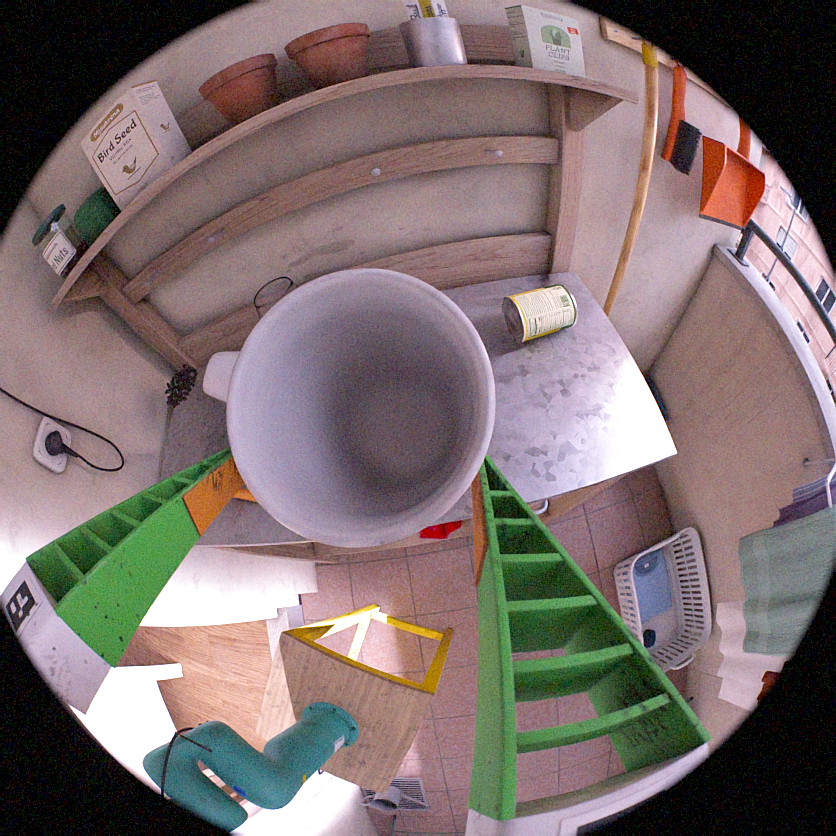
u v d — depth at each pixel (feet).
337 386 0.557
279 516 0.286
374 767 1.055
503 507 0.262
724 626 1.020
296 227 1.423
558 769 1.756
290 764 0.652
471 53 0.552
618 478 1.628
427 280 1.808
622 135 0.878
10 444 0.499
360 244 1.615
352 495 0.460
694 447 2.587
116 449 1.348
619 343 1.435
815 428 0.685
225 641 3.512
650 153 0.806
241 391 0.317
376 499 0.467
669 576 2.802
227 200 1.139
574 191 1.202
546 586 0.189
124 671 1.980
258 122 0.542
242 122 0.522
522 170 1.232
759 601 0.629
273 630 3.554
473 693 2.776
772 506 1.229
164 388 2.004
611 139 0.929
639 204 1.153
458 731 2.505
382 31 0.431
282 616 3.646
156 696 2.213
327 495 0.410
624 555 3.167
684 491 2.828
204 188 1.019
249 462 0.308
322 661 1.510
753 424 1.548
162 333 1.658
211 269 1.494
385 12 0.344
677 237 1.491
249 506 1.426
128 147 0.406
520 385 1.441
